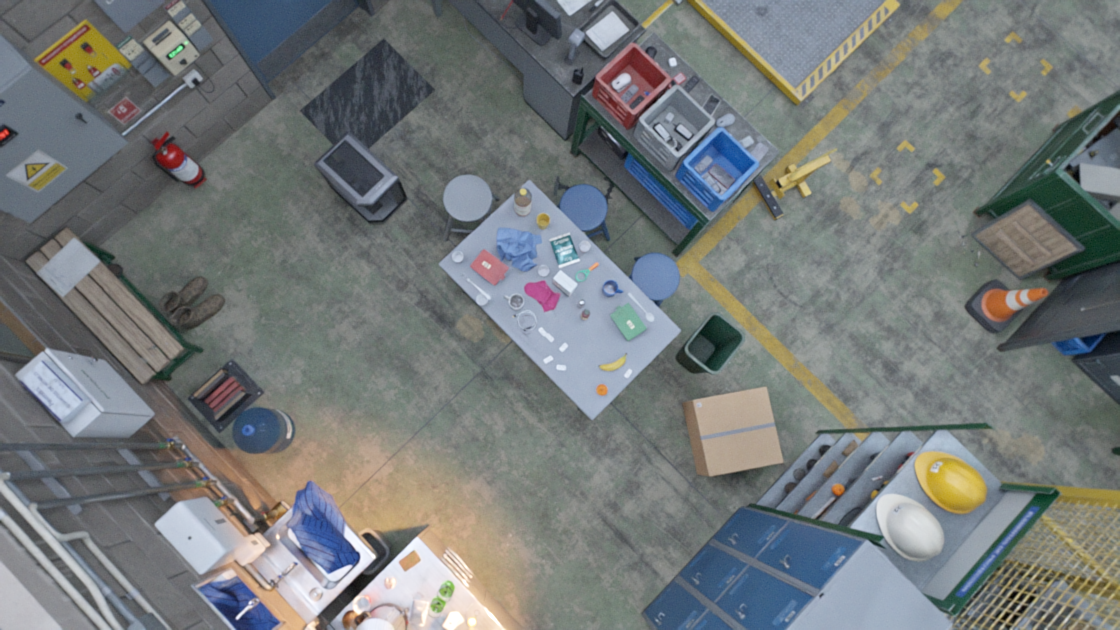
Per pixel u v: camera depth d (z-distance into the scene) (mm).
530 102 5109
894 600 3068
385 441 4825
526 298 4257
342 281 4965
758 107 5294
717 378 4992
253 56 4807
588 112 4433
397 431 4838
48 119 3516
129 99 4131
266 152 5069
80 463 3092
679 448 4911
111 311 4428
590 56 4473
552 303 4240
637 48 4214
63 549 2412
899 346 5086
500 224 4313
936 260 5190
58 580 2359
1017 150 5340
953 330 5121
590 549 4788
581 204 4660
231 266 4943
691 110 4259
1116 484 5019
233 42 4396
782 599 3273
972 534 3451
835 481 4129
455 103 5187
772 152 4397
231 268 4941
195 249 4948
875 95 5350
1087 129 4727
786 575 3436
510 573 4742
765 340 5046
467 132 5161
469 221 4611
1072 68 5454
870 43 5408
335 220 5023
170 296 4757
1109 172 4838
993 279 5189
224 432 4784
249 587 3447
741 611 3509
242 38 4604
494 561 4748
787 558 3574
